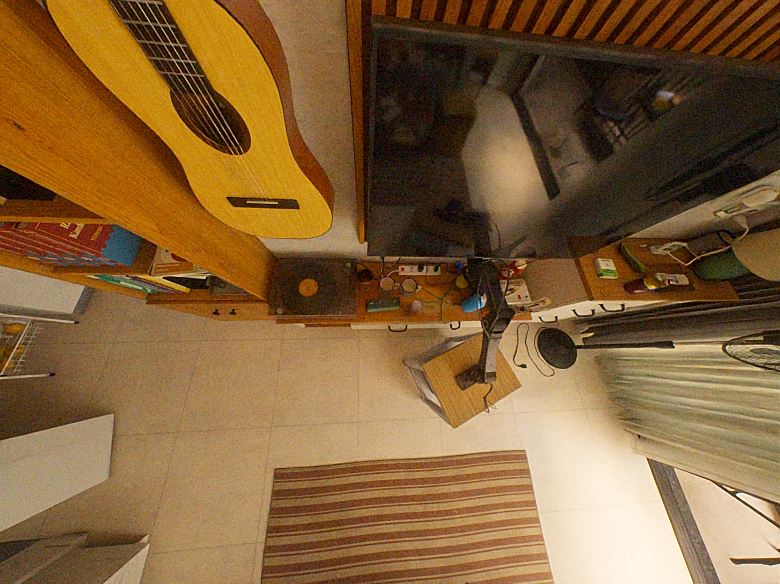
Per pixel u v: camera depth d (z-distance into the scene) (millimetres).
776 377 895
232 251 720
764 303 875
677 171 419
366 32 324
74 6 224
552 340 1594
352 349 1481
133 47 254
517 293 1102
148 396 1285
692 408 1186
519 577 1144
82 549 1002
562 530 1235
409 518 1188
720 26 319
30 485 872
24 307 1138
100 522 1083
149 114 321
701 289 907
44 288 1198
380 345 1506
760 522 1336
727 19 312
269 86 293
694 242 955
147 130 440
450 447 1330
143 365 1338
